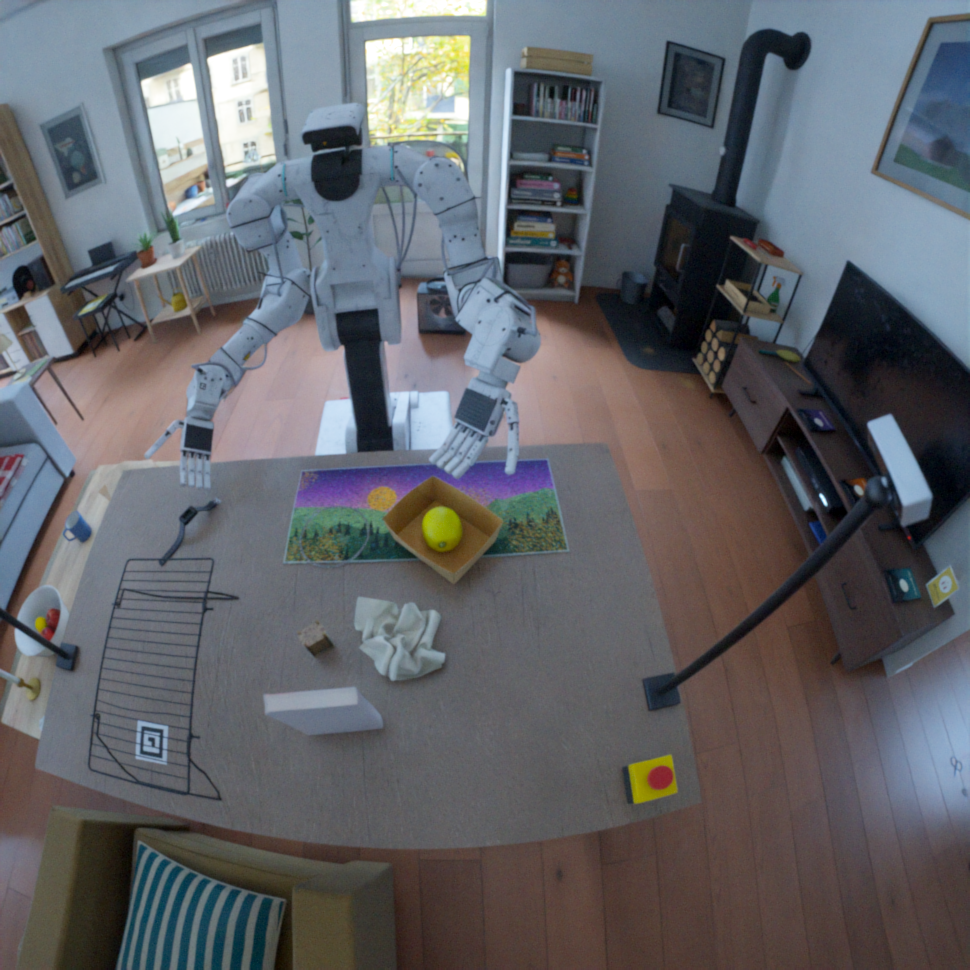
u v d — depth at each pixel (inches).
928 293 41.97
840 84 43.40
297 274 39.14
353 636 29.64
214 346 108.80
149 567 31.67
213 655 27.59
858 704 49.91
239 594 31.00
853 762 43.67
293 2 56.88
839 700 51.07
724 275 92.07
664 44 68.24
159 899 19.82
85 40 48.22
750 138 77.67
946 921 23.29
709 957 28.95
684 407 94.68
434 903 36.87
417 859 40.87
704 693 54.99
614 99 83.64
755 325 98.28
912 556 46.08
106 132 69.78
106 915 18.62
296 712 19.86
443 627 30.41
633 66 74.92
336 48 69.48
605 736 25.44
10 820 30.48
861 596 48.08
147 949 16.29
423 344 106.27
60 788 36.50
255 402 92.44
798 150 62.65
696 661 22.25
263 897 23.46
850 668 47.84
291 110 81.66
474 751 24.90
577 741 25.30
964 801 33.66
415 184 31.61
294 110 81.85
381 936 26.10
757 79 55.55
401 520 34.78
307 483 38.02
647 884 37.57
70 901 16.19
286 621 29.96
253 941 19.69
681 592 65.81
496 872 40.02
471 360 28.75
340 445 63.44
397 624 29.46
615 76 78.02
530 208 100.33
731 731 50.76
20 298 90.46
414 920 35.06
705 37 64.32
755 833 39.95
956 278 35.68
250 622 29.63
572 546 34.87
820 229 65.00
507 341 27.41
